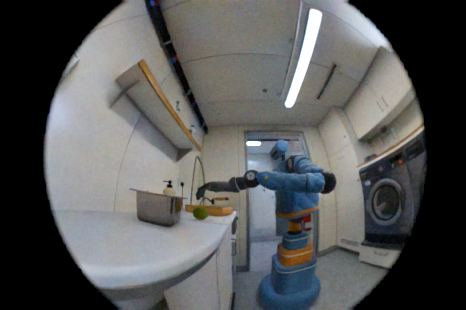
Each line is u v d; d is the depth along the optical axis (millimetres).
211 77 967
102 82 176
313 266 408
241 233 1142
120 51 185
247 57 764
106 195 252
